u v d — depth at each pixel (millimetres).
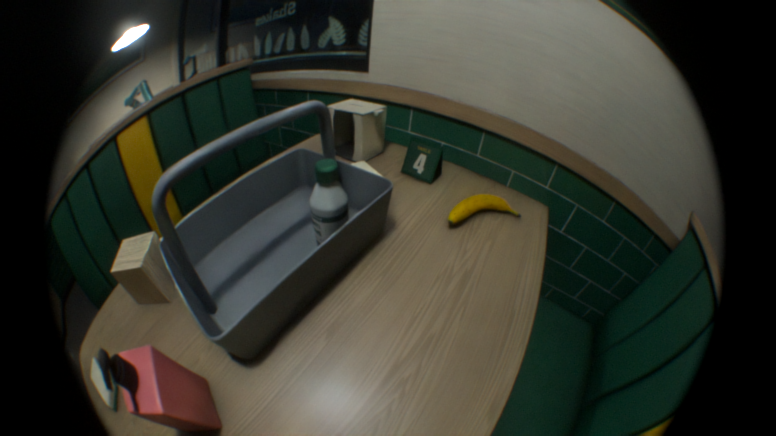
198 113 652
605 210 439
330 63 674
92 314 633
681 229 246
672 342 159
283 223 435
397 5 404
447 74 494
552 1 198
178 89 505
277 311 266
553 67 333
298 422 215
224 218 374
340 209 334
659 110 172
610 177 380
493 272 394
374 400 247
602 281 539
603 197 427
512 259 416
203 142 731
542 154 475
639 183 331
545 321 625
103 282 398
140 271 222
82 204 257
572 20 206
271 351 276
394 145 693
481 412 233
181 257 216
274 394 235
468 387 260
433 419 230
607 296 546
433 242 433
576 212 503
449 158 640
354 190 444
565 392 452
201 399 177
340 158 620
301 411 226
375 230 407
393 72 560
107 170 354
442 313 338
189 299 234
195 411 148
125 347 195
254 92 863
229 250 380
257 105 908
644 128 245
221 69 623
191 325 275
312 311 326
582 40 231
